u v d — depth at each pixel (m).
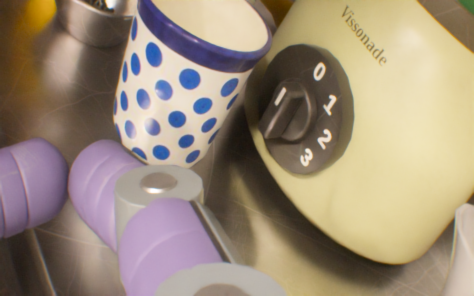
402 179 0.321
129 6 0.407
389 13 0.309
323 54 0.317
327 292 0.337
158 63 0.272
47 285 0.241
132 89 0.289
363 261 0.376
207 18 0.329
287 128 0.329
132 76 0.287
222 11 0.326
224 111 0.300
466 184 0.335
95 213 0.116
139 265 0.088
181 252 0.085
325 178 0.337
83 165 0.123
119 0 0.409
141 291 0.084
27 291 0.259
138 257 0.090
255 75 0.396
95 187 0.116
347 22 0.324
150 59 0.274
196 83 0.274
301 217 0.372
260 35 0.307
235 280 0.079
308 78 0.325
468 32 0.298
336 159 0.327
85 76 0.349
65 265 0.252
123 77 0.297
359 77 0.314
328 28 0.331
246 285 0.078
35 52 0.337
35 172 0.122
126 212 0.102
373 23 0.313
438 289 0.402
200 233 0.091
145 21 0.269
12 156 0.121
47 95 0.318
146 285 0.083
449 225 0.478
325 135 0.318
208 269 0.081
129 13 0.405
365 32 0.315
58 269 0.248
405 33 0.304
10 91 0.303
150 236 0.091
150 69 0.276
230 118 0.404
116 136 0.329
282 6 0.530
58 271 0.247
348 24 0.322
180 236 0.089
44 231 0.257
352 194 0.333
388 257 0.359
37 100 0.311
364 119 0.315
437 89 0.303
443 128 0.309
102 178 0.116
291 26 0.362
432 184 0.323
